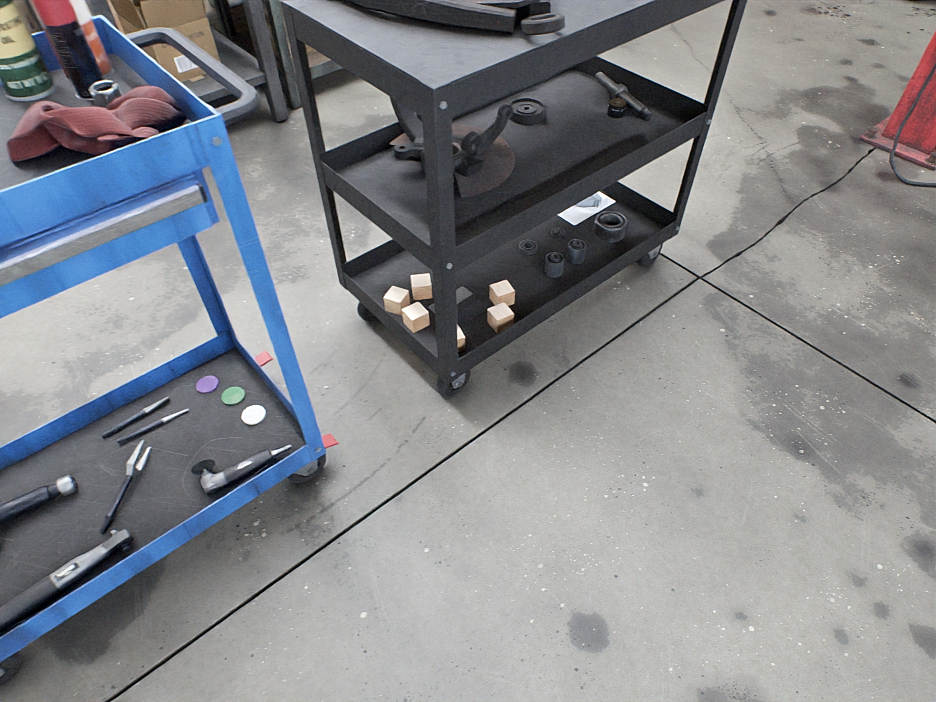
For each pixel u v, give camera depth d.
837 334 1.783
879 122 2.532
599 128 1.632
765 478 1.485
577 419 1.598
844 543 1.380
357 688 1.198
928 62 2.208
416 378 1.688
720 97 2.673
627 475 1.493
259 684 1.203
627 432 1.572
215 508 1.253
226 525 1.416
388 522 1.418
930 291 1.895
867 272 1.951
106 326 1.820
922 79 2.246
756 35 3.069
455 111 1.031
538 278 1.746
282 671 1.218
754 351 1.743
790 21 3.174
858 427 1.578
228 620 1.281
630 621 1.275
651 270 1.963
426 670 1.217
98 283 1.939
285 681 1.206
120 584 1.198
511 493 1.464
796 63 2.873
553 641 1.251
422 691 1.194
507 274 1.758
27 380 1.691
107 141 0.824
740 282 1.925
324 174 1.458
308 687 1.199
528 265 1.782
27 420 1.606
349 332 1.799
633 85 1.731
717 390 1.656
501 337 1.550
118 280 1.948
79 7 0.922
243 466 1.322
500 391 1.658
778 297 1.882
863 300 1.871
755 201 2.193
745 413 1.607
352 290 1.696
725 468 1.503
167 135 0.781
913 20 3.173
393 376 1.693
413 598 1.307
